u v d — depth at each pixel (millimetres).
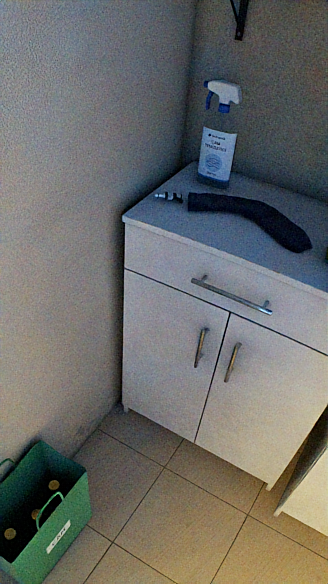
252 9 842
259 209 983
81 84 734
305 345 966
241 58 928
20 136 683
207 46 950
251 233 955
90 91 763
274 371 1075
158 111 988
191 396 1352
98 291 1173
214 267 969
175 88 999
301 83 894
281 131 997
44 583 1322
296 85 903
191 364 1249
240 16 858
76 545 1394
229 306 1021
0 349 925
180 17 869
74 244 972
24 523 1428
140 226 999
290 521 1416
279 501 1450
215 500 1473
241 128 1051
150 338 1278
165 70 926
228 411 1294
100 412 1613
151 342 1288
